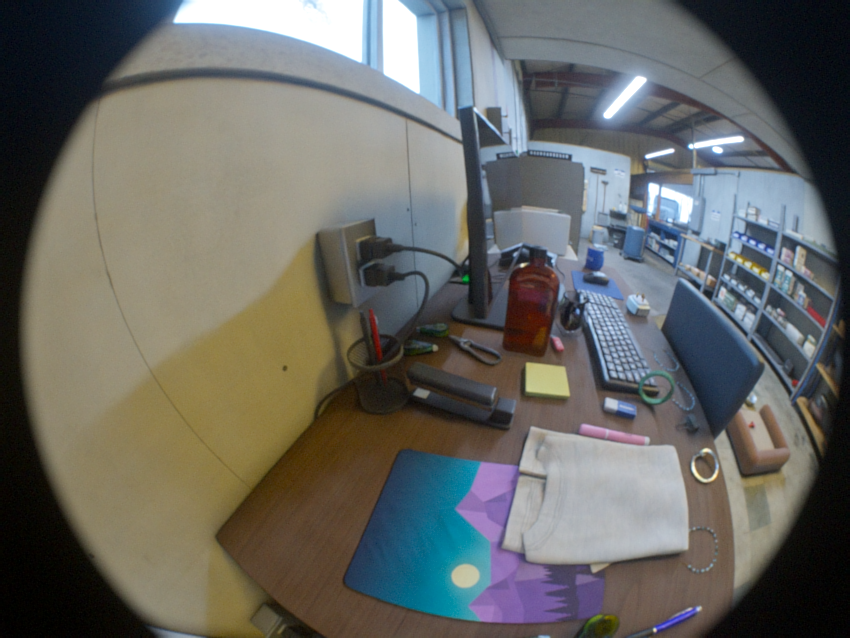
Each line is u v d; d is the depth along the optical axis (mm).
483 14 655
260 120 171
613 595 106
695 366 353
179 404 160
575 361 454
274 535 192
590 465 247
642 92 2458
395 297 557
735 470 507
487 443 320
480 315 388
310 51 158
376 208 425
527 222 1185
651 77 744
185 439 162
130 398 105
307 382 347
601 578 130
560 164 1357
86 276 56
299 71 166
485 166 297
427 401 385
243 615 141
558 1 368
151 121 61
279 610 202
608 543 157
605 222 5065
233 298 217
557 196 1490
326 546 194
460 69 698
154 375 134
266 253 246
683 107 2508
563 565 159
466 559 185
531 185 1526
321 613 120
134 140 55
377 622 121
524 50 1071
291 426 321
